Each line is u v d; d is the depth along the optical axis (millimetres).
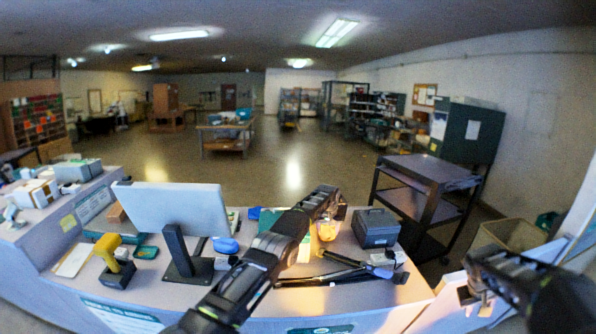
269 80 12003
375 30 3544
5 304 650
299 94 12460
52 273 534
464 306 367
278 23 3498
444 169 1626
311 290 711
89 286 549
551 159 1844
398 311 681
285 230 520
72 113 5975
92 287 550
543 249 689
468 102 2420
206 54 6655
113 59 5315
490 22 1992
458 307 741
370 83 7583
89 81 6622
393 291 697
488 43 2546
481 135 2608
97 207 990
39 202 650
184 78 14112
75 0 1287
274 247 464
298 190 3443
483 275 277
